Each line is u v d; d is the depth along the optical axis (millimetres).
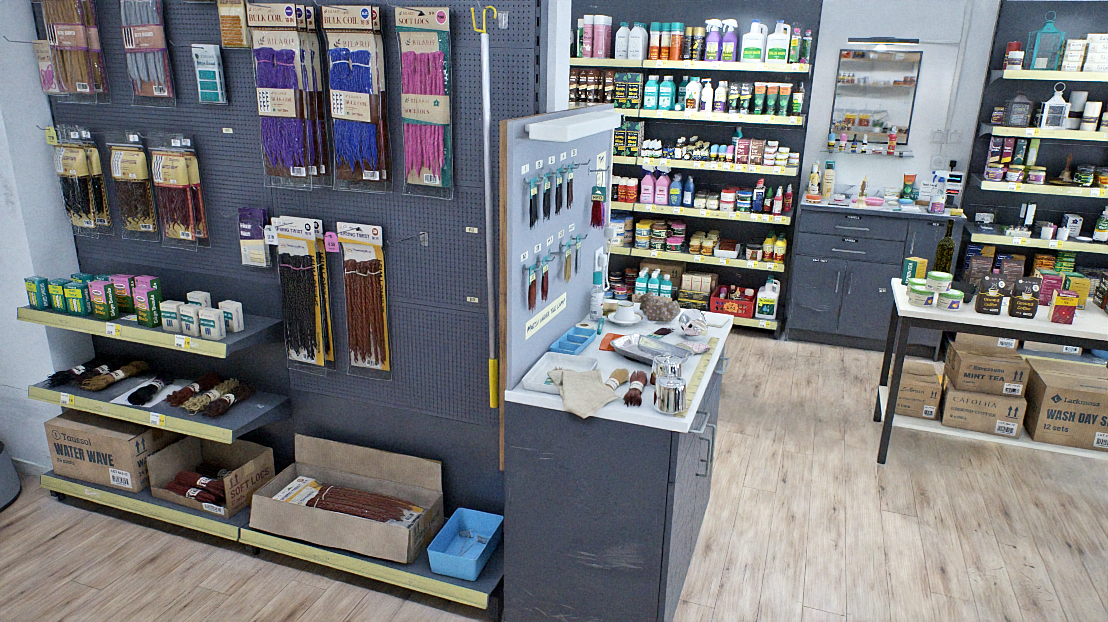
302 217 2519
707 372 2193
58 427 2808
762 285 5233
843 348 4784
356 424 2701
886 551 2797
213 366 2854
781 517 2989
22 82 2663
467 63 2170
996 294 3104
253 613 2406
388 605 2456
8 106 2629
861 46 4705
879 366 4512
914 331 4575
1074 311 3014
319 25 2292
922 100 4680
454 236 2348
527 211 1978
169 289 2815
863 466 3385
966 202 4663
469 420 2531
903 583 2627
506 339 1996
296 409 2777
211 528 2633
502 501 2583
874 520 2986
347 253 2492
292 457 2854
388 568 2412
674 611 2301
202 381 2790
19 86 2655
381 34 2233
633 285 5425
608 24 4887
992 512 3061
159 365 2949
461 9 2130
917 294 3204
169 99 2561
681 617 2438
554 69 2156
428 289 2435
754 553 2765
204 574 2577
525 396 2022
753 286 5256
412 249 2414
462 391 2507
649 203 5007
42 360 2919
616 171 5344
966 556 2781
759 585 2597
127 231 2801
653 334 2465
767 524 2941
